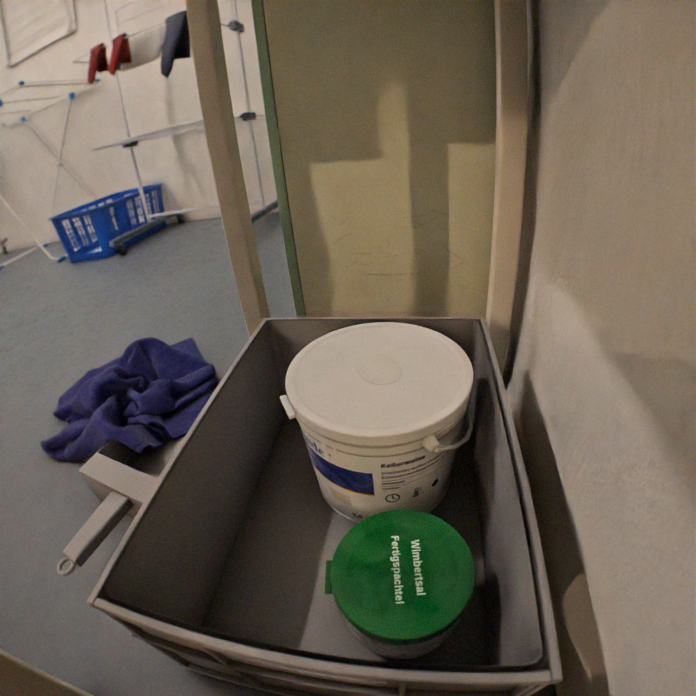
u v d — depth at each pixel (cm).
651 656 14.3
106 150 191.2
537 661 17.2
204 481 34.9
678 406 16.7
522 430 50.9
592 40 22.9
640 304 21.1
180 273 126.5
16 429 60.0
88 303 113.2
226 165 49.4
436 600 24.8
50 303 119.0
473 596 32.5
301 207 58.8
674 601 14.0
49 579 35.2
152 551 26.1
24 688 16.7
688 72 13.2
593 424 28.0
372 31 43.3
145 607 24.1
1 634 27.9
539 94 38.5
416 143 50.7
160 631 18.5
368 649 29.2
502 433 32.0
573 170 31.1
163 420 59.7
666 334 18.1
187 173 192.6
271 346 53.3
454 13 40.1
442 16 40.7
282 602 33.7
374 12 41.8
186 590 29.9
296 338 52.8
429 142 50.2
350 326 47.2
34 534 40.6
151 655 29.1
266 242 146.9
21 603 31.8
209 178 192.4
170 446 55.2
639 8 15.7
